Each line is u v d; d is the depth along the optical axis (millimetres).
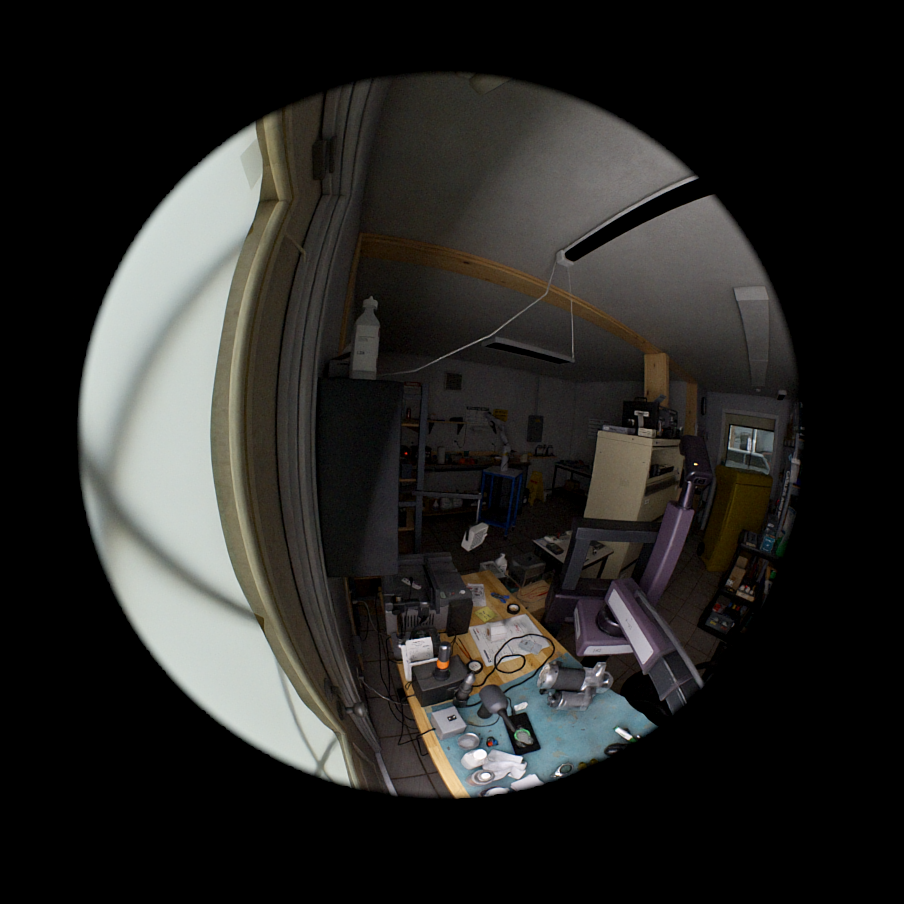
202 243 70
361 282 1344
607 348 2149
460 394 3973
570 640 1330
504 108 206
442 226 809
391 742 566
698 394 2381
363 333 484
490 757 240
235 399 162
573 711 353
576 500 4597
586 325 1694
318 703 211
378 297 1593
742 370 1232
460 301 1627
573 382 4811
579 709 333
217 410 165
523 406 4416
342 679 386
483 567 1373
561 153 327
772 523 565
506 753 240
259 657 129
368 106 110
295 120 62
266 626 194
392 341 2899
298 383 316
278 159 84
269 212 146
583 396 4649
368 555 457
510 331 2197
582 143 257
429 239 910
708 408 2668
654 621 384
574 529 818
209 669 55
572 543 826
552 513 3967
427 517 3396
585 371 3524
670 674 196
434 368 3778
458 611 753
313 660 301
